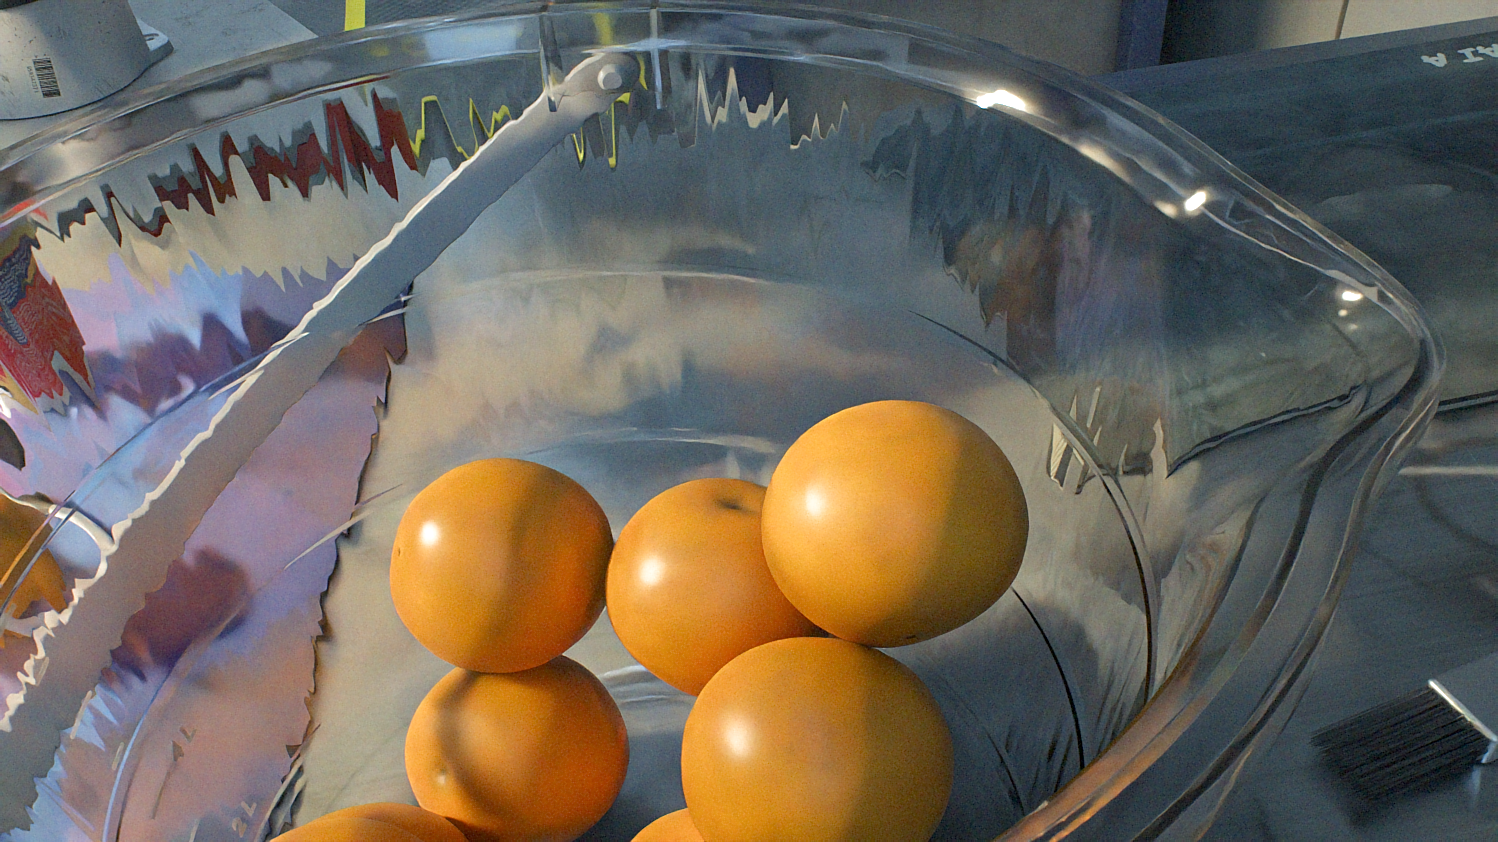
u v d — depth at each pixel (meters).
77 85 1.037
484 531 0.392
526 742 0.413
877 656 0.353
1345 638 0.506
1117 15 2.024
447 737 0.418
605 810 0.435
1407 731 0.459
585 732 0.424
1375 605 0.517
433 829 0.398
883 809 0.327
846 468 0.336
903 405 0.352
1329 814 0.450
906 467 0.333
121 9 1.063
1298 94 0.809
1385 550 0.538
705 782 0.339
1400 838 0.442
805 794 0.325
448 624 0.395
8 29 1.000
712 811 0.338
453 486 0.404
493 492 0.400
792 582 0.346
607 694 0.444
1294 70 0.833
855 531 0.330
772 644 0.357
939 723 0.347
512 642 0.398
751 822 0.330
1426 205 0.707
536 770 0.412
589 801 0.424
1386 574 0.529
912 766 0.333
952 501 0.330
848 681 0.338
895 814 0.329
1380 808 0.451
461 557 0.391
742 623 0.376
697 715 0.349
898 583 0.331
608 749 0.430
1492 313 0.635
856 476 0.334
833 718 0.330
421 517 0.400
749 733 0.333
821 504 0.335
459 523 0.394
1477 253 0.673
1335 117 0.785
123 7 1.065
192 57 1.101
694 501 0.394
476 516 0.394
